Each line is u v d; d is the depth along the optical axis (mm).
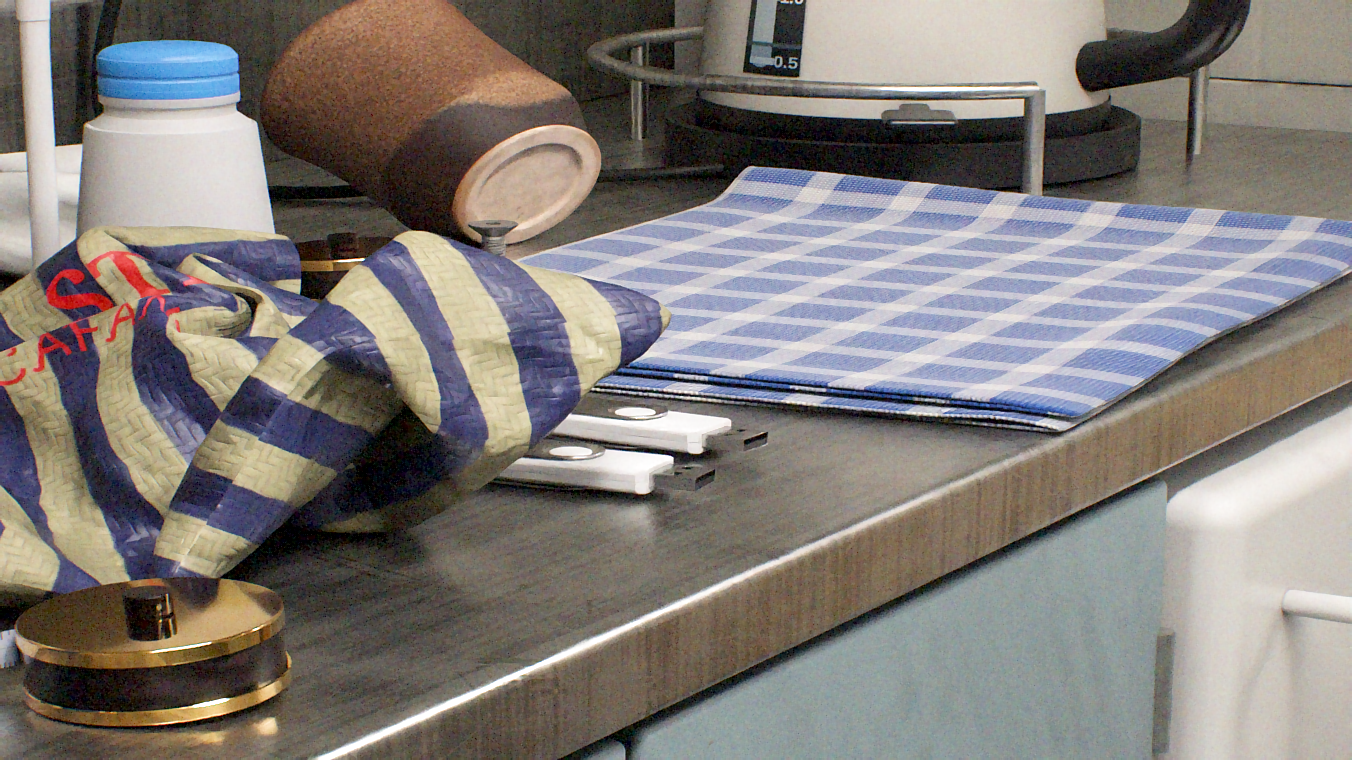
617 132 1460
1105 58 1319
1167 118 1534
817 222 1201
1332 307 1072
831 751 821
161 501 758
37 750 637
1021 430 901
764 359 967
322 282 1055
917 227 1191
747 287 1078
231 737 645
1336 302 1081
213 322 788
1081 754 952
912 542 828
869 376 940
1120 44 1318
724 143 1324
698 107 1367
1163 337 990
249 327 794
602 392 946
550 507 819
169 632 655
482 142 1145
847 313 1036
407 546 782
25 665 663
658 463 830
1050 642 921
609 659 715
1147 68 1312
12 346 815
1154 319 1013
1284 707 1042
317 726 651
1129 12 1529
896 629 840
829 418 915
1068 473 900
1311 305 1076
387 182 1159
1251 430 1071
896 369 955
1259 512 999
